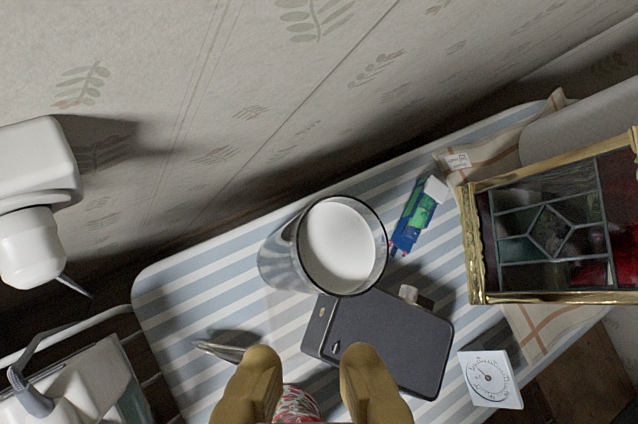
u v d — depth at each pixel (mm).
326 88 426
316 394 498
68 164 226
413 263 581
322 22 273
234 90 319
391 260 569
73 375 314
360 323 471
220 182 676
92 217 510
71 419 301
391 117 827
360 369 215
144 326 447
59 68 194
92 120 260
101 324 1198
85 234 591
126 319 1224
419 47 432
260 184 922
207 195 743
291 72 337
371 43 355
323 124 596
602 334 1276
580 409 1189
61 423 295
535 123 689
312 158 891
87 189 393
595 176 441
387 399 194
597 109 585
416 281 577
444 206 619
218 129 397
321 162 1036
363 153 1307
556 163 481
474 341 593
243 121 408
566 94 1148
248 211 1351
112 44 195
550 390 1163
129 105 264
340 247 400
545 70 1170
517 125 705
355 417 199
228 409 191
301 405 455
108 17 175
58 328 539
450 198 625
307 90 404
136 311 449
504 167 677
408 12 323
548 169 489
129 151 345
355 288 396
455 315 590
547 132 650
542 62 1078
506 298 543
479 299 583
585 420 1188
